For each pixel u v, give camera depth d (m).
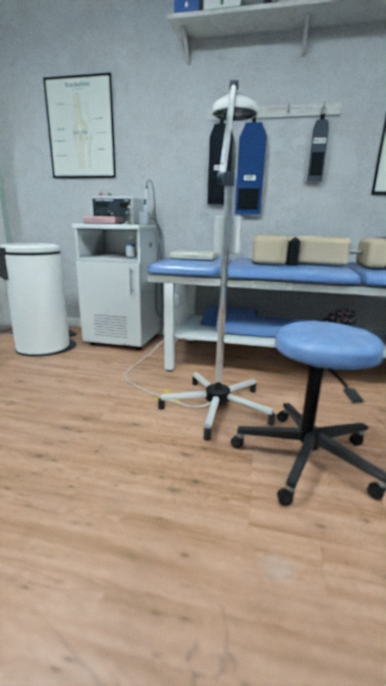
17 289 2.099
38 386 1.838
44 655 0.700
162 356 2.296
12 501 1.081
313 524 1.024
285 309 2.481
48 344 2.244
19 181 2.630
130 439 1.406
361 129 2.044
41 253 2.067
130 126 2.328
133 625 0.755
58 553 0.915
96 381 1.912
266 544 0.956
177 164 2.337
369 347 1.020
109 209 2.307
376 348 1.029
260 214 2.318
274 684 0.664
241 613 0.784
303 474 1.230
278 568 0.889
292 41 1.987
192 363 2.192
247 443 1.398
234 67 2.090
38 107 2.425
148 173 2.398
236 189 2.252
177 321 2.700
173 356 2.044
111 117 2.321
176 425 1.511
